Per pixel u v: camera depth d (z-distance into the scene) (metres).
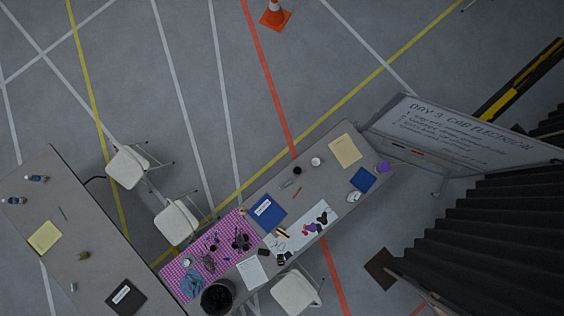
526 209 2.646
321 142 3.128
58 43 4.031
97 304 2.930
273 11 3.826
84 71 3.985
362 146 3.124
